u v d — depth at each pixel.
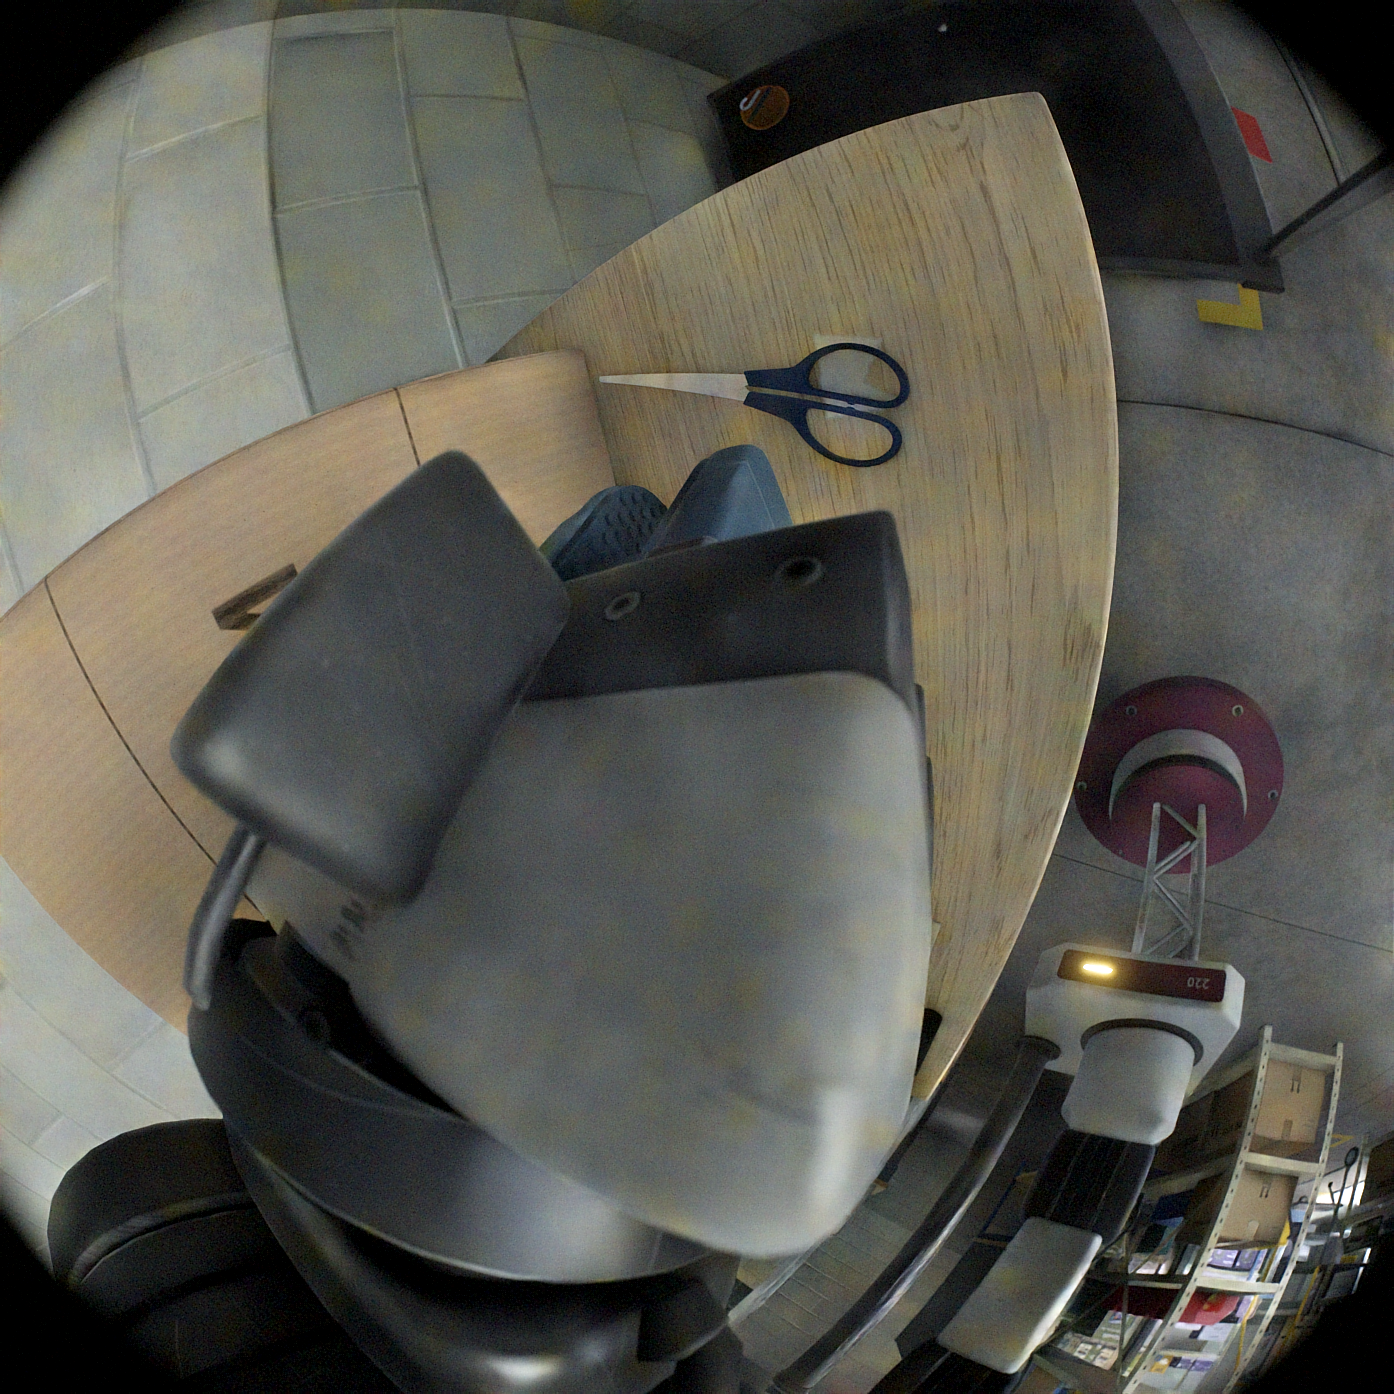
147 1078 0.228
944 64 0.253
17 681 0.061
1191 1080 0.355
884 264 0.122
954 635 0.190
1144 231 0.282
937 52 0.239
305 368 0.340
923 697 0.056
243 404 0.303
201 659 0.139
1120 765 0.866
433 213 0.359
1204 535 0.575
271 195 0.201
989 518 0.154
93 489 0.193
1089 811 0.990
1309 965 0.549
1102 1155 0.296
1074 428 0.115
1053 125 0.052
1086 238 0.074
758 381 0.180
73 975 0.177
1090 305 0.087
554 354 0.226
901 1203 2.766
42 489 0.137
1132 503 0.660
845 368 0.157
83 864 0.091
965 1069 2.204
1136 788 0.772
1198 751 0.665
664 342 0.201
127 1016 0.232
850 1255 2.423
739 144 0.544
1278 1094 0.478
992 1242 1.644
